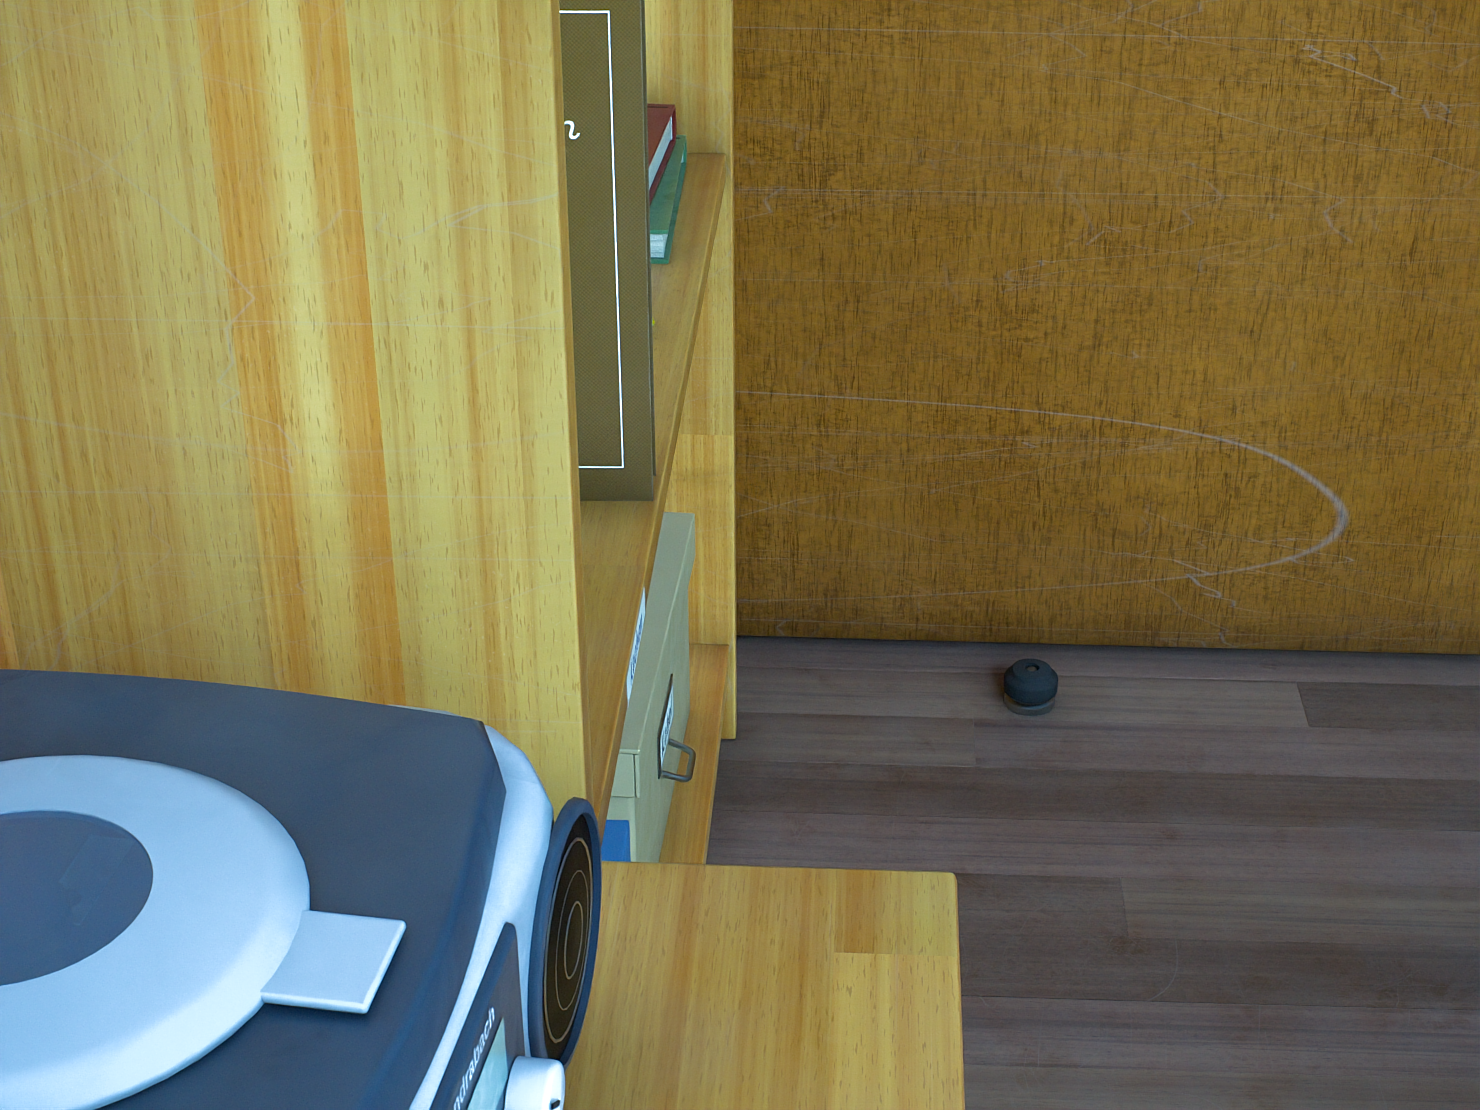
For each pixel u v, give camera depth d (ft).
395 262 2.231
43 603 2.445
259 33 2.124
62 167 2.199
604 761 2.878
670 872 2.467
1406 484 5.653
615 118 3.187
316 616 2.435
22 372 2.310
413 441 2.326
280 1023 1.678
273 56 2.135
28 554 2.416
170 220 2.221
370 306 2.255
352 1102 1.606
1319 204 5.310
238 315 2.267
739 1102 2.156
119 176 2.201
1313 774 5.460
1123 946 4.900
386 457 2.337
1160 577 5.818
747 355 5.573
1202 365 5.525
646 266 3.295
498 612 2.421
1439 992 4.764
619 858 3.895
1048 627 5.907
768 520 5.794
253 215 2.214
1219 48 5.142
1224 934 4.935
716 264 4.977
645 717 4.275
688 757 5.036
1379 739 5.590
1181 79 5.182
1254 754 5.534
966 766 5.493
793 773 5.467
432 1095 1.711
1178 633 5.896
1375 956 4.868
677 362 3.924
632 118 3.187
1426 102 5.177
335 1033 1.669
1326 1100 4.482
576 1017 2.179
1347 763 5.500
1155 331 5.488
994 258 5.418
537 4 2.098
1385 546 5.741
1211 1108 4.464
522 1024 1.943
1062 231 5.376
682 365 3.913
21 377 2.313
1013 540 5.787
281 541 2.392
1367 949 4.888
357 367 2.289
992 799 5.374
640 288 3.312
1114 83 5.194
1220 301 5.441
